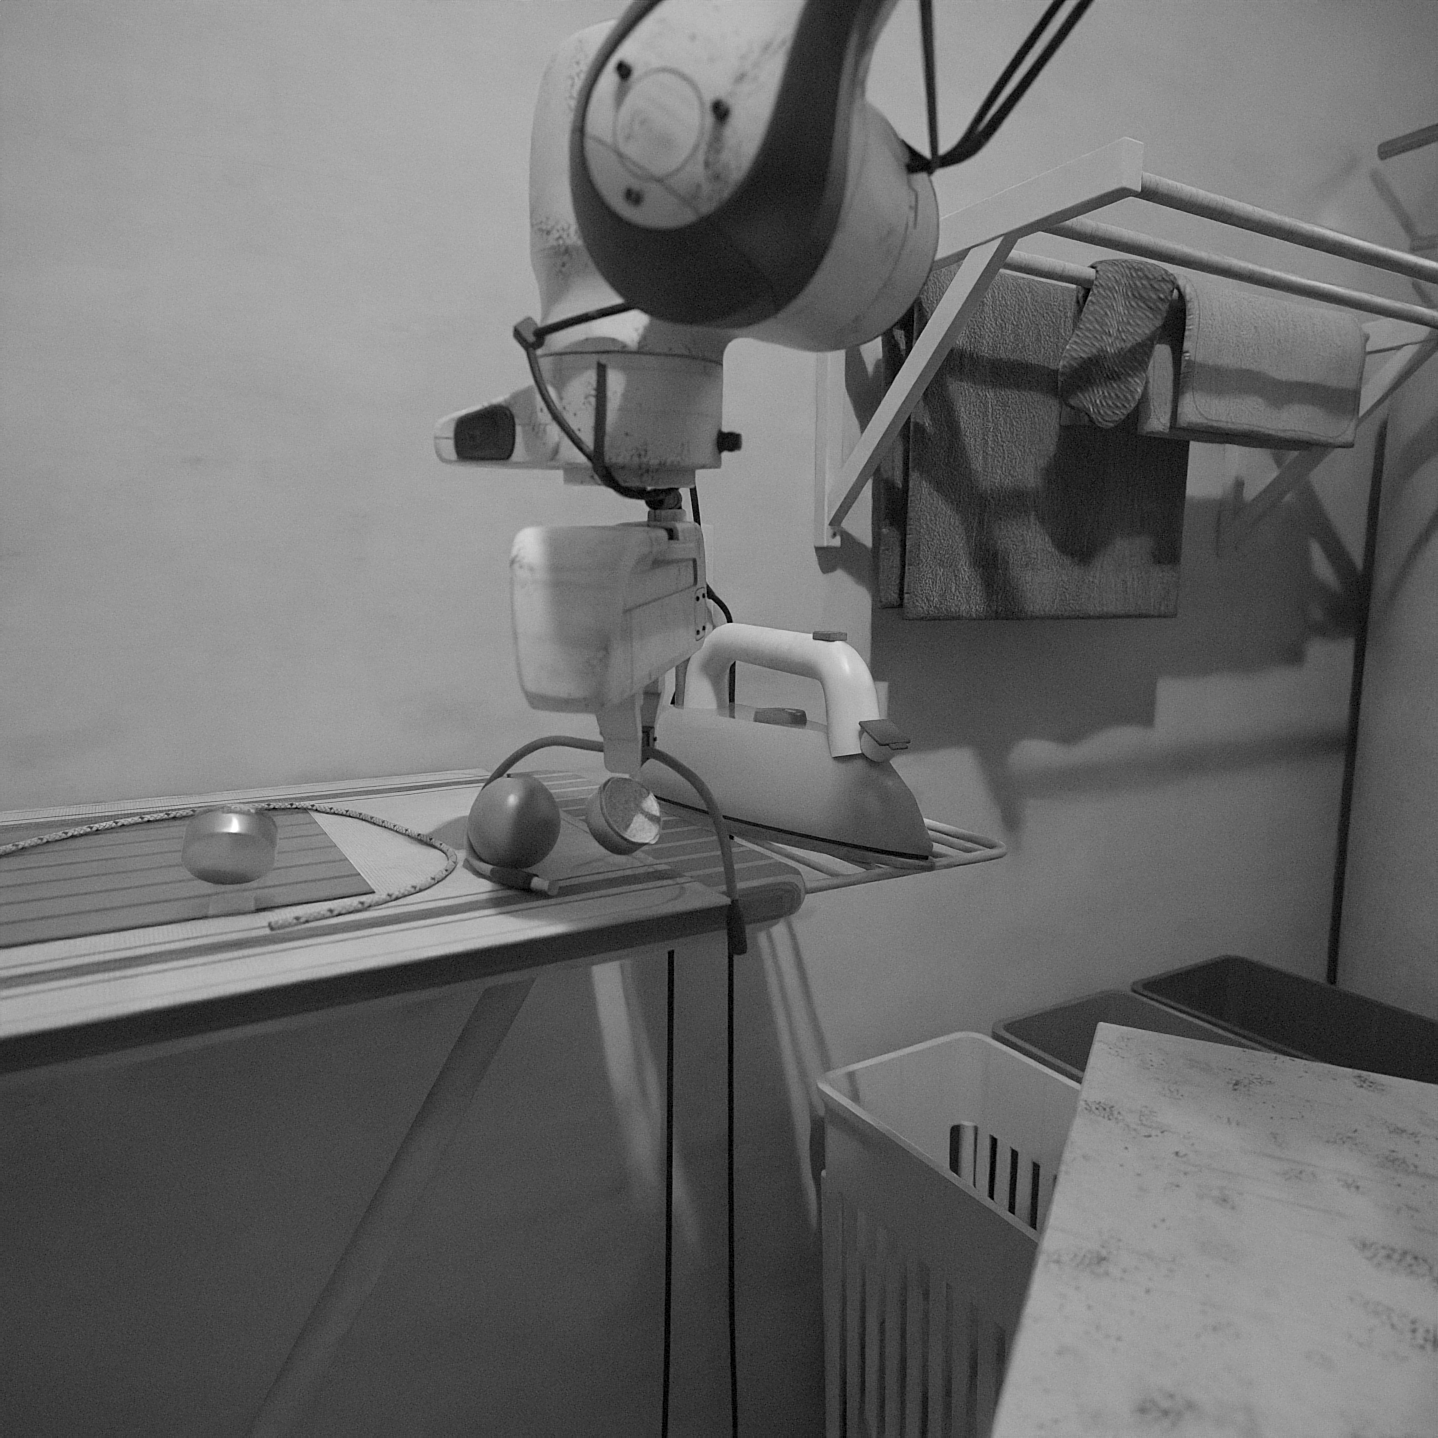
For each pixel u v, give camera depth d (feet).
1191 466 4.172
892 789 2.116
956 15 3.295
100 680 2.299
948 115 3.327
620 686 1.400
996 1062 3.598
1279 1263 1.231
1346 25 4.331
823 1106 3.560
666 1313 3.138
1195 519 4.227
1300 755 4.835
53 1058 1.216
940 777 3.662
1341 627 4.882
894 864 2.089
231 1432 2.650
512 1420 3.070
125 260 2.233
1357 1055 4.081
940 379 3.031
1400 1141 1.503
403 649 2.632
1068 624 3.911
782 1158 3.491
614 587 1.312
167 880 1.705
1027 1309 1.147
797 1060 3.475
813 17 0.985
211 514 2.372
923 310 2.963
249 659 2.449
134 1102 2.439
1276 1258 1.240
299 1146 2.649
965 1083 3.691
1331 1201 1.355
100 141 2.188
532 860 1.751
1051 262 2.911
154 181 2.244
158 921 1.502
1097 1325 1.124
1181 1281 1.196
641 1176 3.203
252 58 2.312
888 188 1.210
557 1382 3.135
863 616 3.394
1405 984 4.133
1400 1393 1.041
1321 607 4.776
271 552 2.446
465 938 1.440
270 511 2.435
